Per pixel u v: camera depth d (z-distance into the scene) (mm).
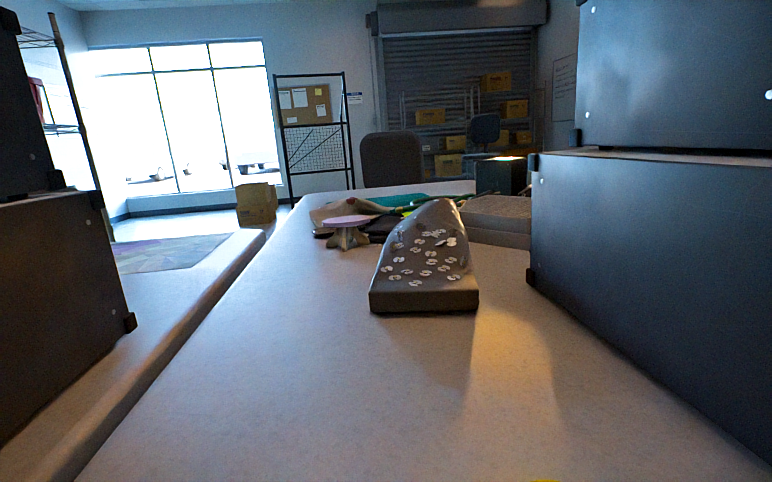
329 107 6039
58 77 4866
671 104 308
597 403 287
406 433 272
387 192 1494
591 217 360
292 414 301
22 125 365
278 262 698
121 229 5196
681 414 270
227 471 252
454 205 696
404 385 325
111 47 5592
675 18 297
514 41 6059
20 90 367
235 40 5744
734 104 257
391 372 345
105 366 392
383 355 373
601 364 333
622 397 291
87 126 5304
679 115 301
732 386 236
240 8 5578
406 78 6024
